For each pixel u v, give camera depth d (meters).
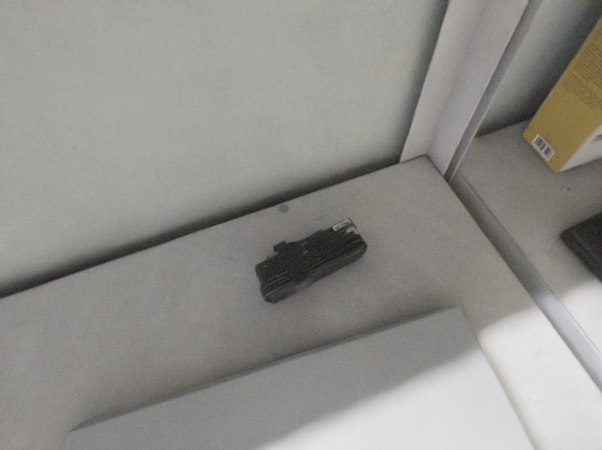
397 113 0.406
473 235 0.400
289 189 0.444
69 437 0.288
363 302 0.364
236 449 0.283
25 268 0.378
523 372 0.331
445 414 0.294
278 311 0.360
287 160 0.399
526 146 0.463
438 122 0.417
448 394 0.301
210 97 0.299
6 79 0.232
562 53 0.432
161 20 0.239
